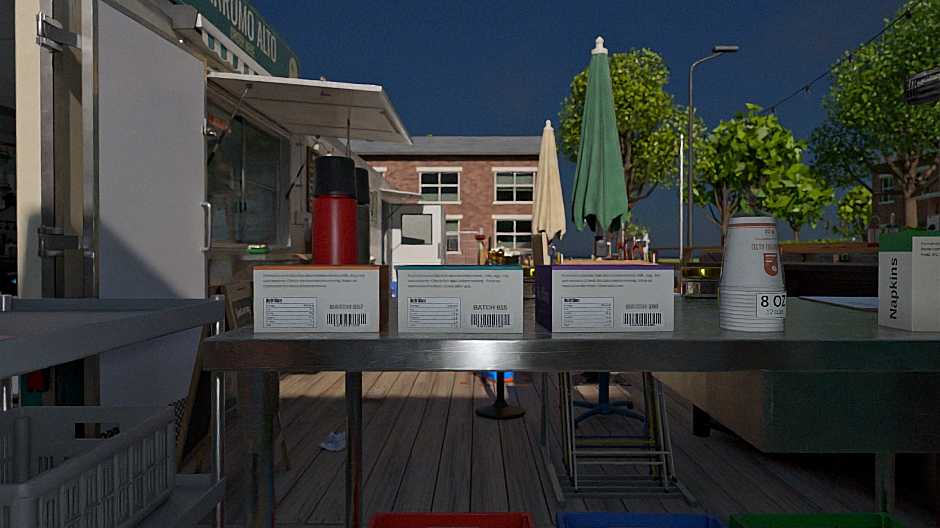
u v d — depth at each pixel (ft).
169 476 3.720
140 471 3.429
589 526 4.253
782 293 2.588
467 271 2.540
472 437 10.748
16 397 7.476
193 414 7.610
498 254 11.916
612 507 7.557
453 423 11.283
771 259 2.591
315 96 11.374
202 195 9.680
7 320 3.326
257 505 2.496
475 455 9.504
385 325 2.817
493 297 2.537
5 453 3.661
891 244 2.731
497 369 2.381
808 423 2.770
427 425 11.158
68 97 7.332
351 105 11.862
